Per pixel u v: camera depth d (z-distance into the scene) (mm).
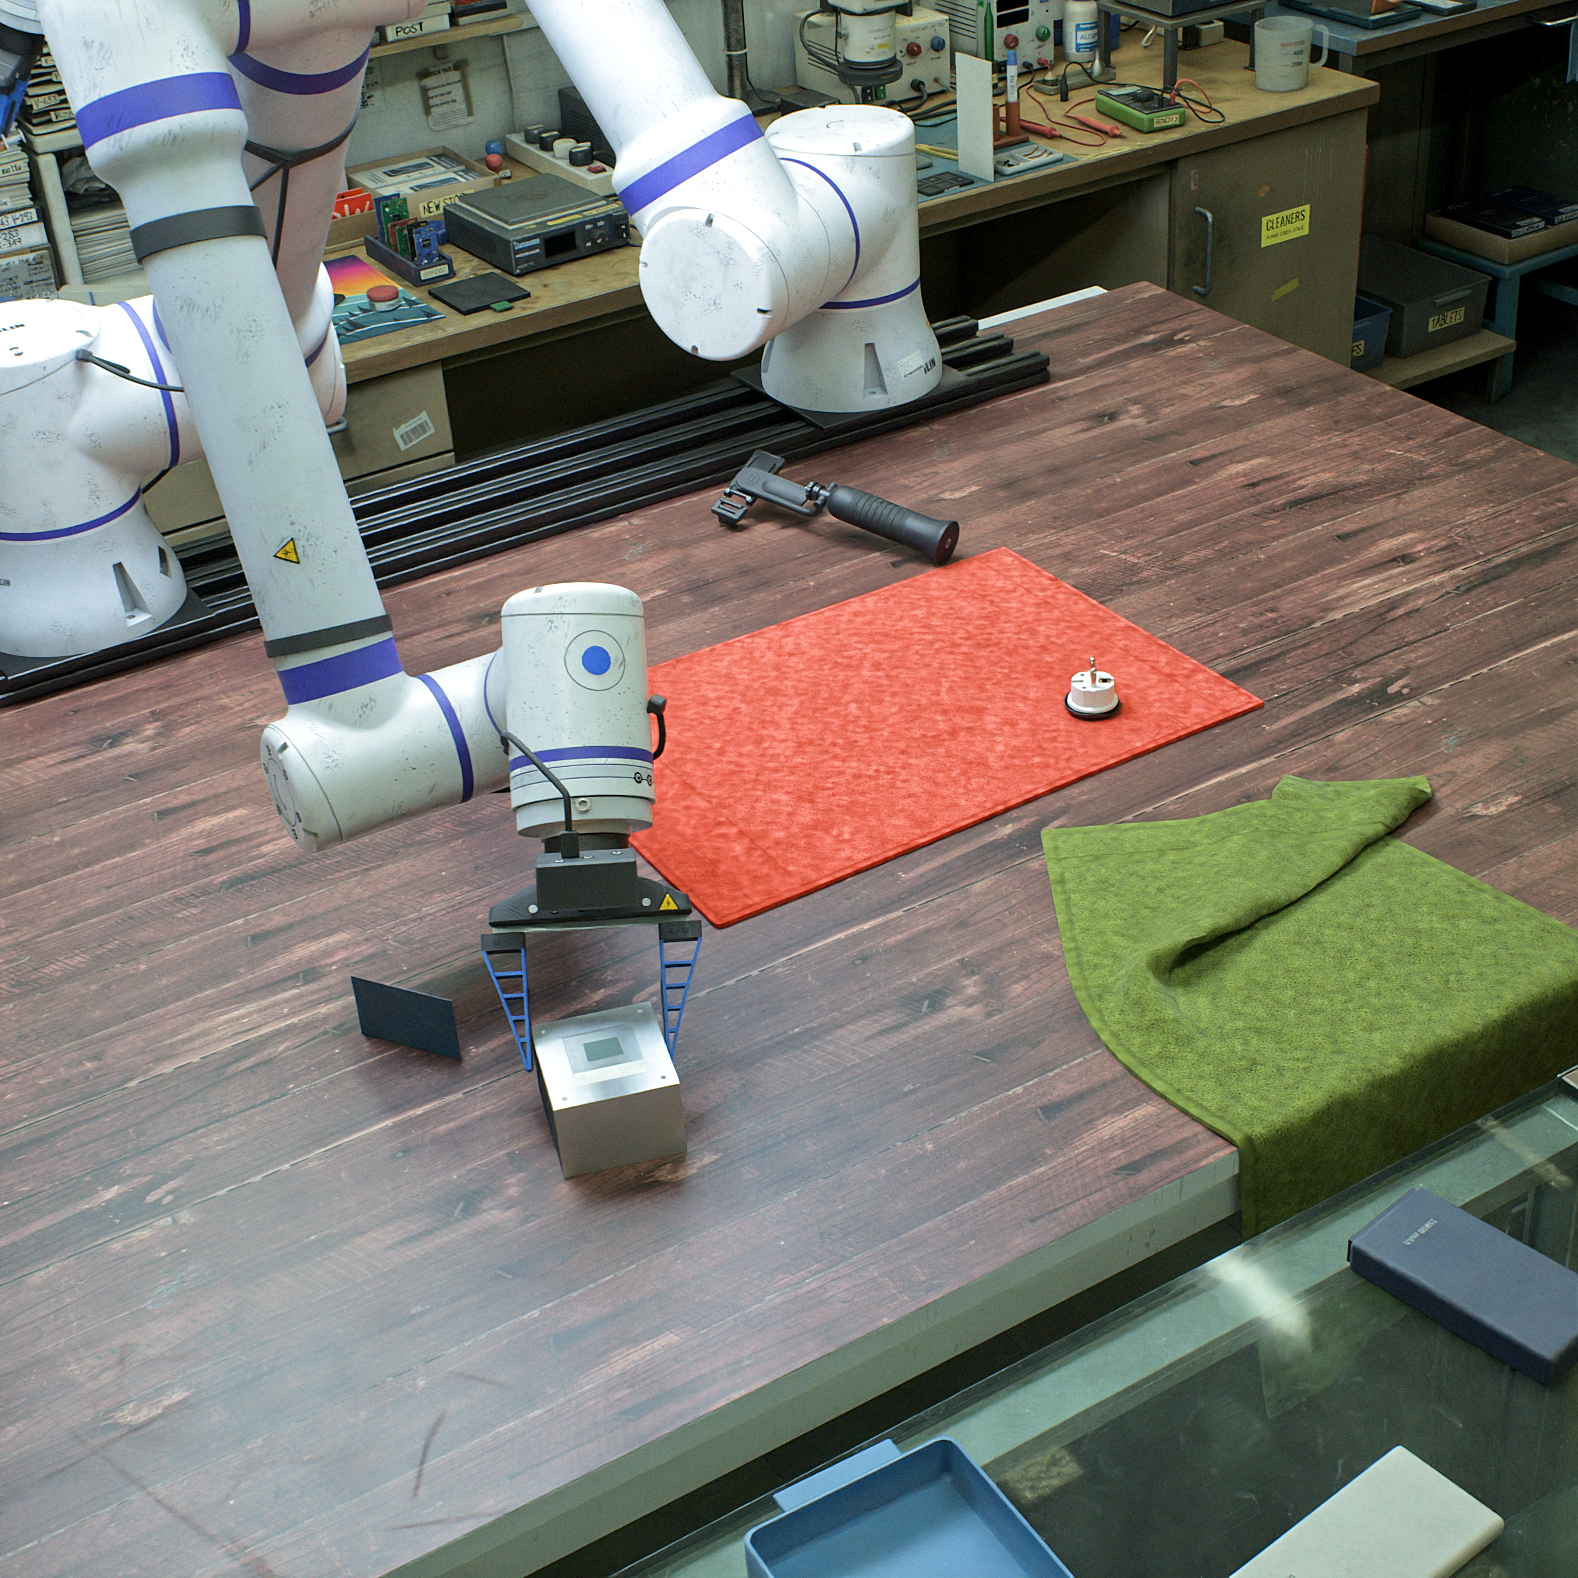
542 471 2500
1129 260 3856
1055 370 2723
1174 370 2703
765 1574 1165
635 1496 1432
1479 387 4626
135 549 2218
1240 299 3869
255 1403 1446
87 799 2053
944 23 3838
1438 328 4449
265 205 1908
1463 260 4556
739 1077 1682
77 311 2161
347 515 1697
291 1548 1350
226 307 1645
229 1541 1357
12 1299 1535
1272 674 2113
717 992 1767
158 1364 1479
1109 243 3886
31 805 2050
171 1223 1588
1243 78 3873
